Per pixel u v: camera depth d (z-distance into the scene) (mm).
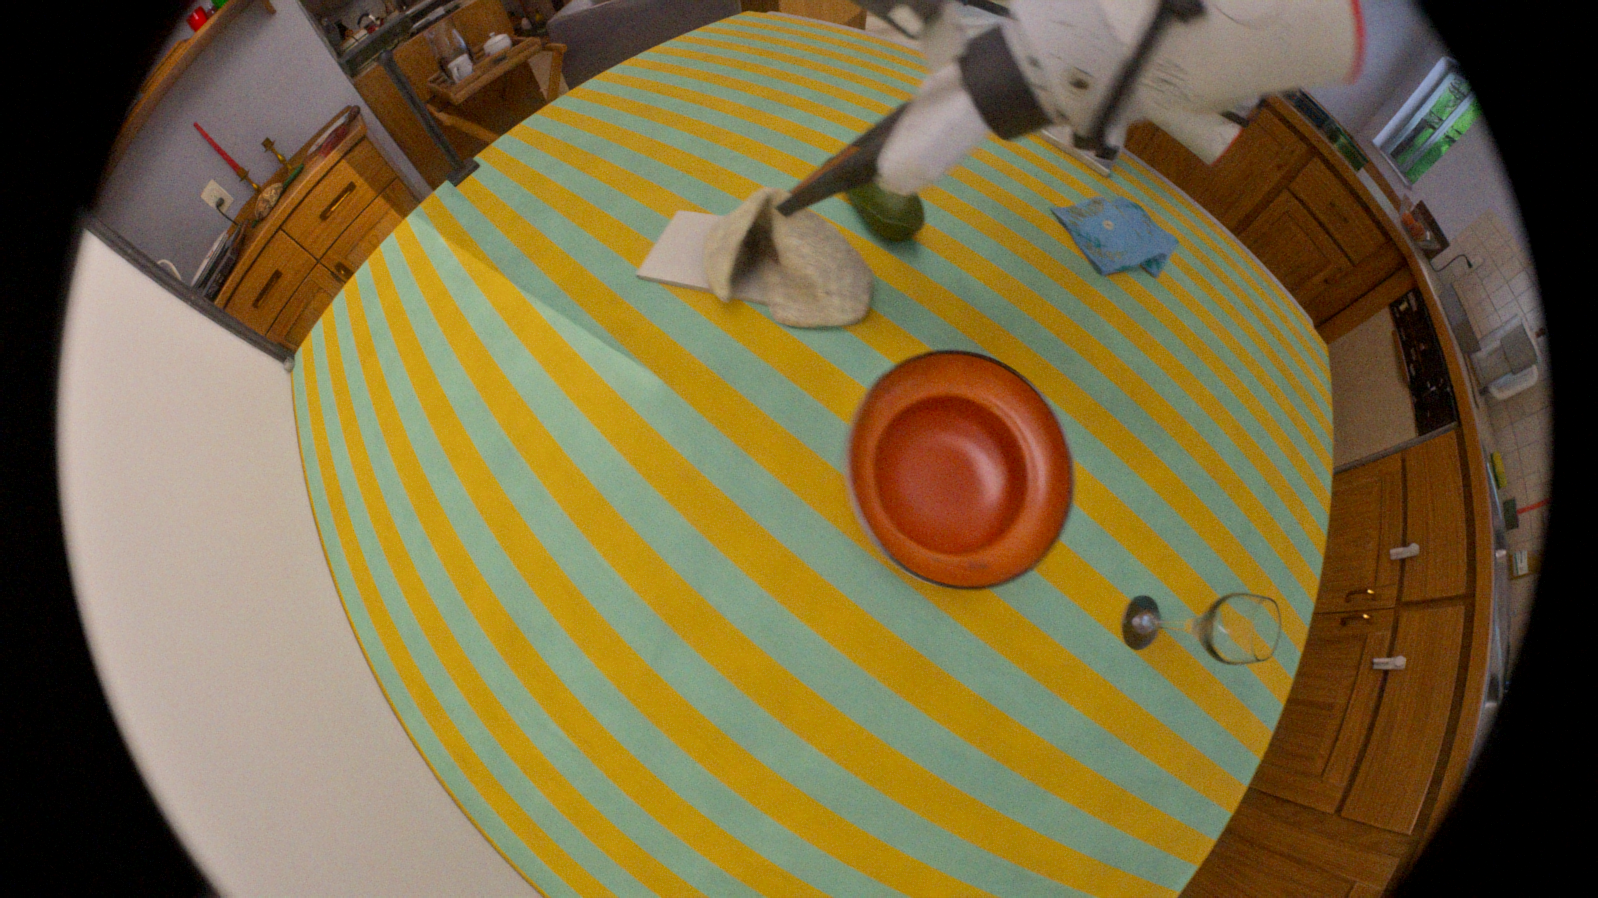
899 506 297
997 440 301
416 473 317
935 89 172
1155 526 294
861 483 263
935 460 310
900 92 518
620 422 333
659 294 377
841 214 411
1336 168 426
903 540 253
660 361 352
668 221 412
